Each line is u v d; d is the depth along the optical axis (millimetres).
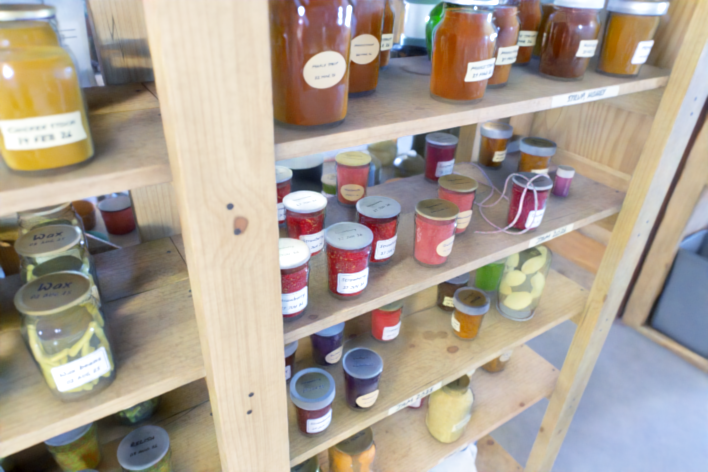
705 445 1818
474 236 863
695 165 1961
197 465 754
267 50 404
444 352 987
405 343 1006
